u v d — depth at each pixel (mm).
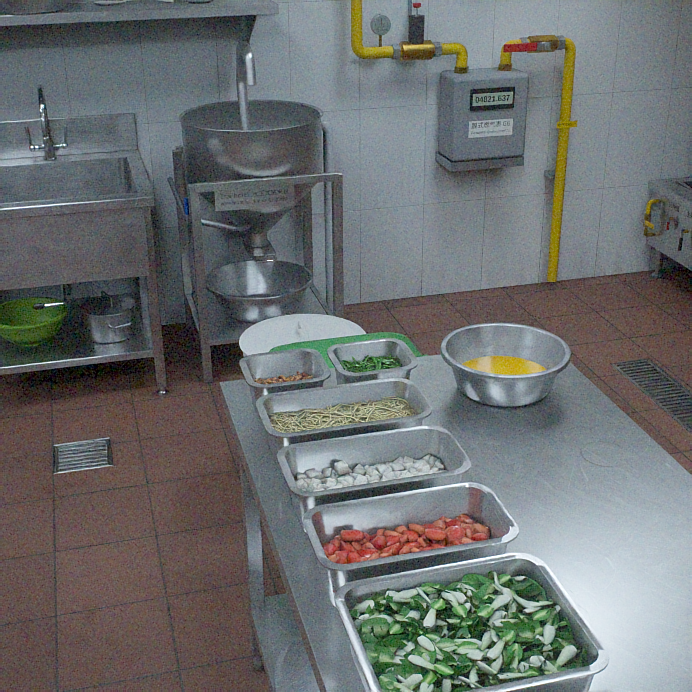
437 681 1348
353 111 4403
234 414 2164
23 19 3639
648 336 4421
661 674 1459
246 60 3839
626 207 4952
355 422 2006
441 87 4407
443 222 4730
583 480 1920
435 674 1349
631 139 4808
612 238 5003
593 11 4502
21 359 3851
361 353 2250
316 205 4534
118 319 3946
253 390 2109
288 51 4227
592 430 2089
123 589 2899
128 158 4085
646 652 1500
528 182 4760
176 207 4313
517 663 1371
